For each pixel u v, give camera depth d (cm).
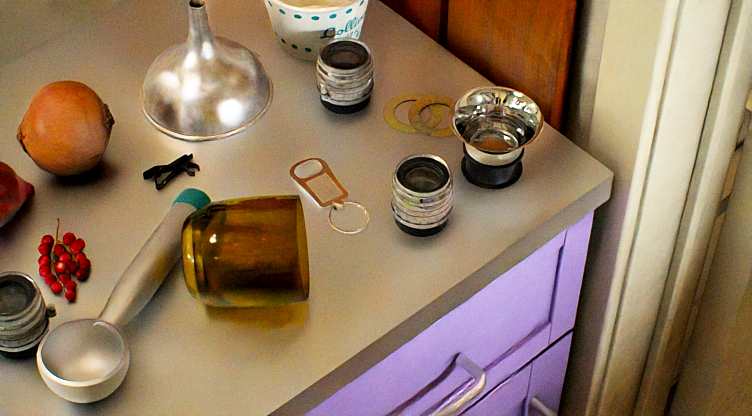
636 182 112.1
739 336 138.2
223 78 112.0
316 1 124.3
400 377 108.0
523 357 121.7
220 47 112.6
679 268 125.7
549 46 111.2
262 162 110.7
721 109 111.8
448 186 103.1
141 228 105.3
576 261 118.2
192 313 99.5
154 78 113.1
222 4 124.9
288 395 94.6
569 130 118.4
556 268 117.3
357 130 113.6
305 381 95.5
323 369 96.3
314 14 114.4
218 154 111.2
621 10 103.0
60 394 90.7
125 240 104.3
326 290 101.5
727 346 137.3
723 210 171.8
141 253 99.3
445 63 119.9
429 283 102.2
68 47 120.2
